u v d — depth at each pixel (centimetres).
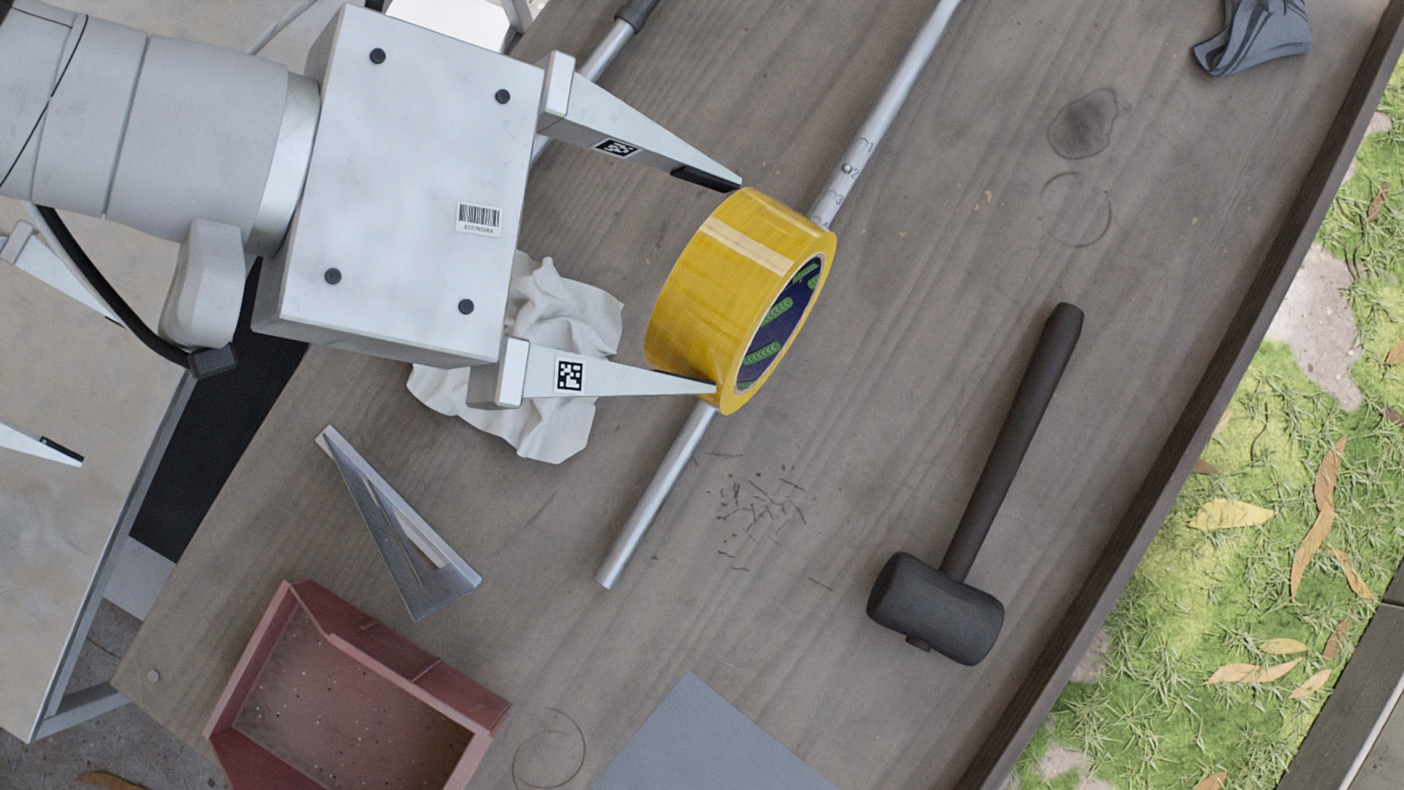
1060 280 84.9
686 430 80.9
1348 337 165.4
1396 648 150.1
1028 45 86.6
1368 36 86.9
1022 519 83.3
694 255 47.1
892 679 82.2
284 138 34.9
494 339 39.8
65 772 159.1
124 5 105.8
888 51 86.5
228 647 82.3
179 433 138.8
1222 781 158.7
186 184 33.5
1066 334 81.7
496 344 39.8
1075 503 83.4
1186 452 78.8
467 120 39.5
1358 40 86.8
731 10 86.8
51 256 60.9
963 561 79.4
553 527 83.2
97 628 161.2
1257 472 163.5
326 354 84.3
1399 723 140.7
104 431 101.9
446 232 38.9
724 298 46.6
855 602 82.7
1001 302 84.7
